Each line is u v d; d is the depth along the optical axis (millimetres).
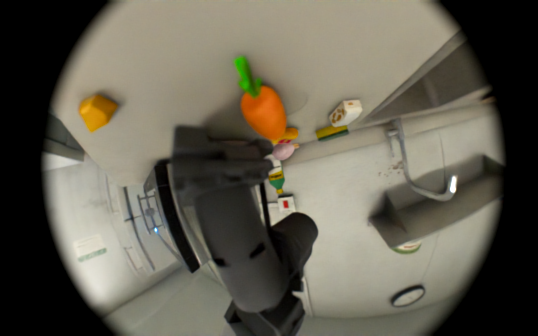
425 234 143
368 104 152
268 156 431
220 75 62
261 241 71
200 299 761
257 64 61
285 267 71
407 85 76
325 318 467
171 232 154
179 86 54
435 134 220
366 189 407
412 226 205
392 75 67
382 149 366
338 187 462
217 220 63
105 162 70
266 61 60
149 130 80
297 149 509
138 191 359
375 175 387
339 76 82
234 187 78
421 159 272
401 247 205
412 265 247
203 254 198
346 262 439
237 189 79
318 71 76
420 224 186
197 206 67
